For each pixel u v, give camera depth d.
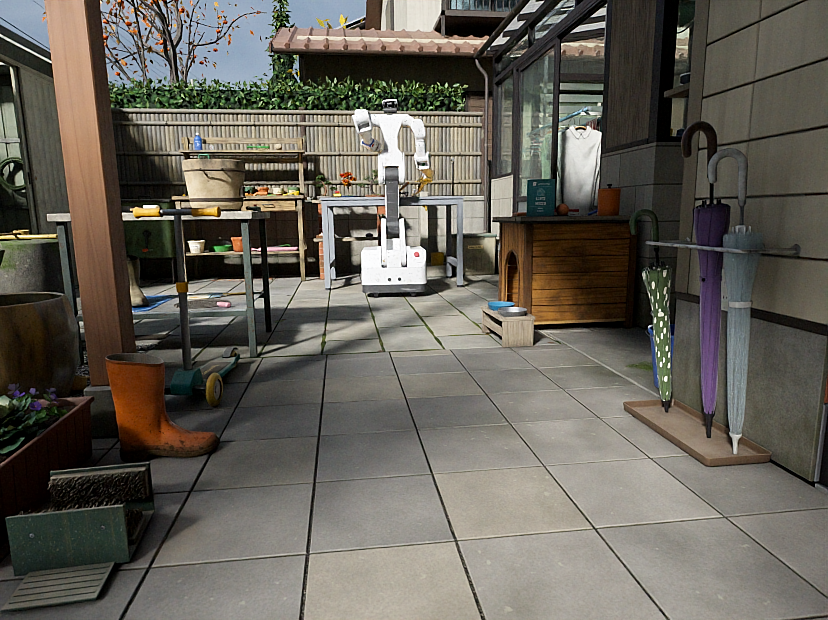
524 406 1.918
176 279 5.920
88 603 0.967
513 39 5.262
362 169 6.189
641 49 3.074
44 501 1.304
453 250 5.904
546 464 1.475
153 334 3.170
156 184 5.929
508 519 1.214
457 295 4.510
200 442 1.554
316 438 1.666
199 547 1.126
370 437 1.668
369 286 4.392
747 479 1.379
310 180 6.138
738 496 1.298
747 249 1.350
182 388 1.914
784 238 1.404
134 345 1.753
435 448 1.584
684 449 1.533
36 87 4.850
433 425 1.757
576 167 4.783
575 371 2.329
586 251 3.053
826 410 1.326
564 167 4.736
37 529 1.024
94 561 1.055
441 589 0.991
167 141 5.883
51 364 1.758
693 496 1.301
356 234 6.281
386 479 1.404
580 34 5.852
